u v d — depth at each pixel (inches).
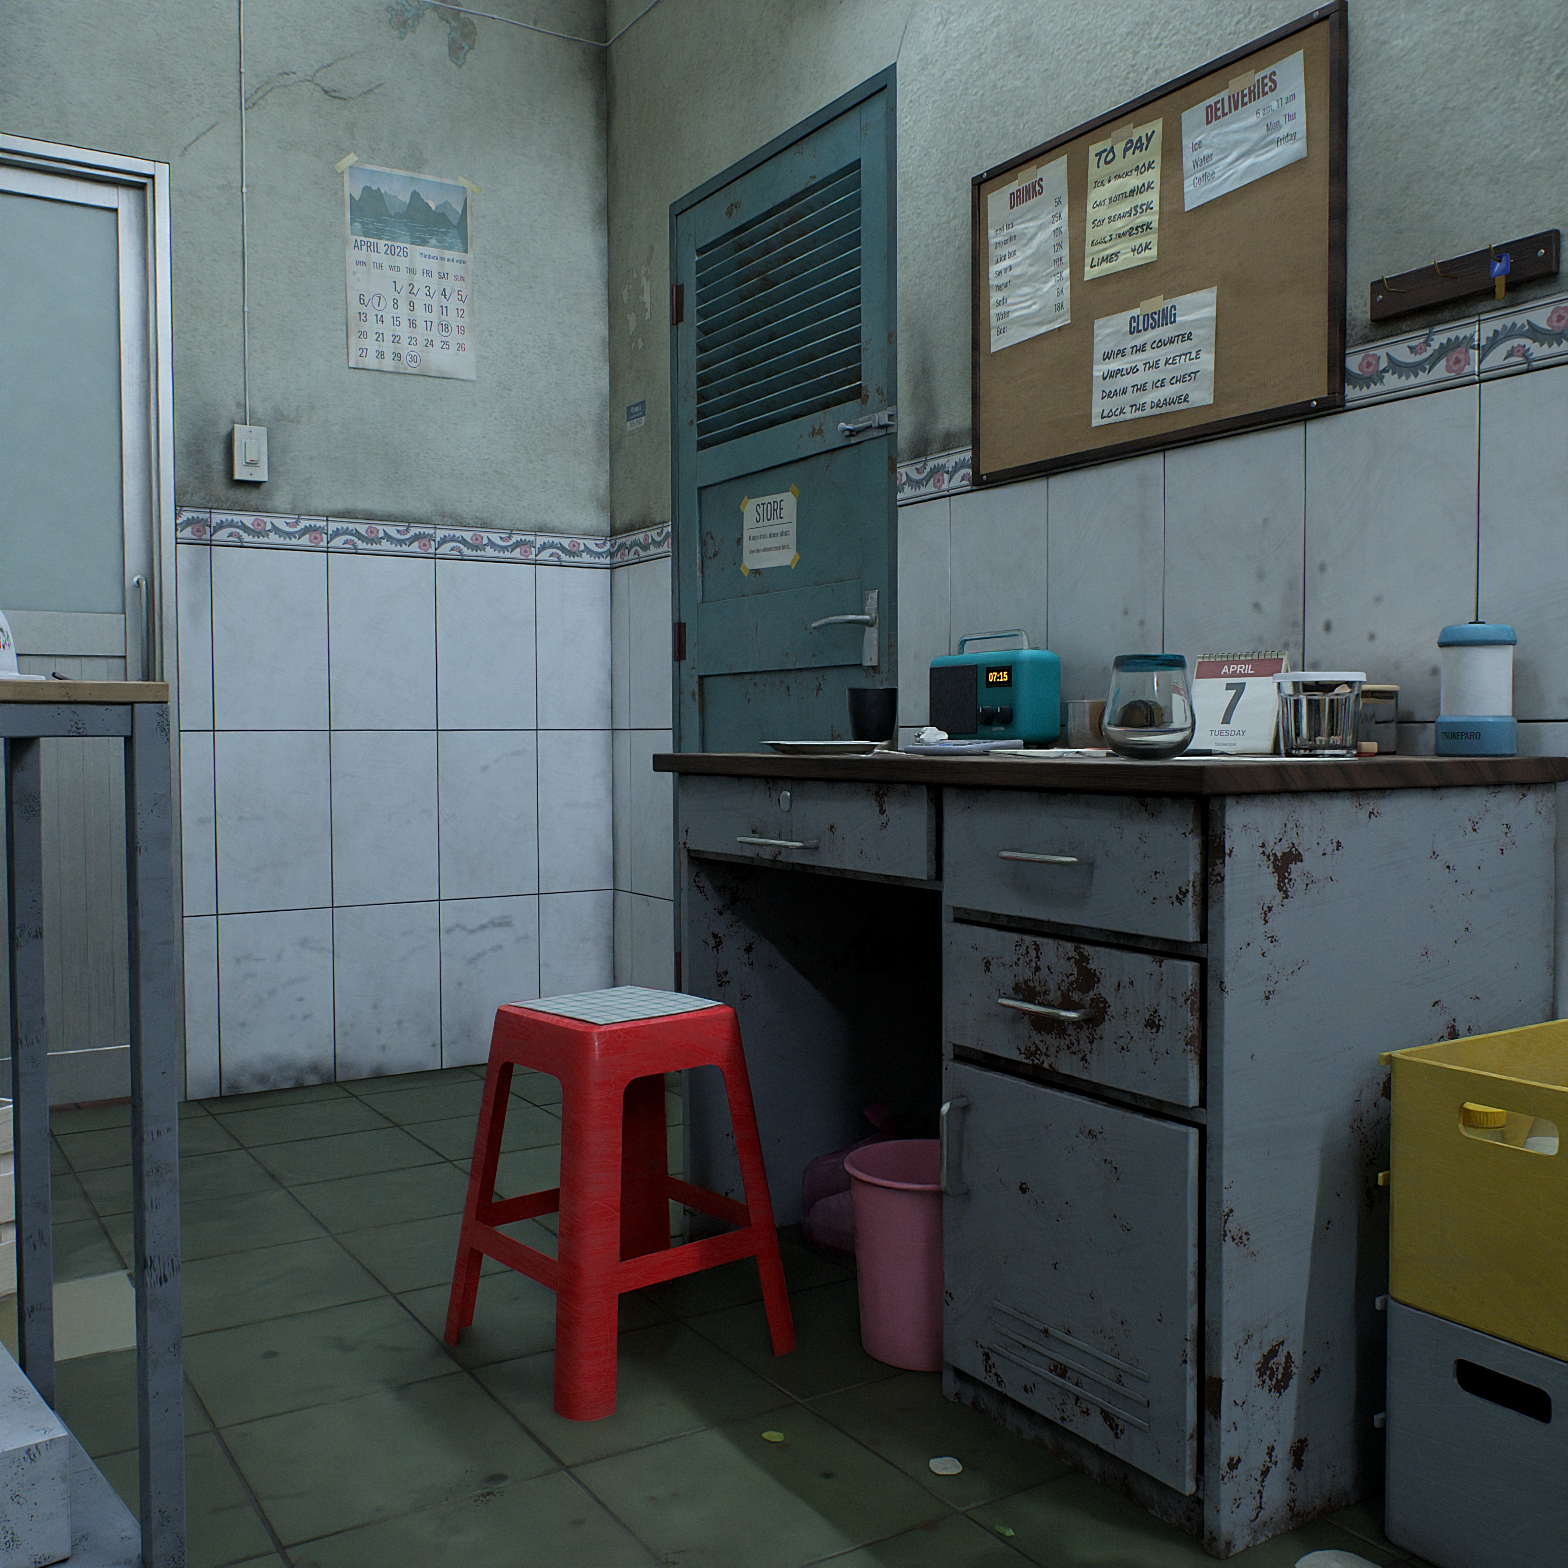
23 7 119.69
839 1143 97.42
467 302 139.74
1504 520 69.19
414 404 137.44
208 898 129.10
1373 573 75.15
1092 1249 61.09
